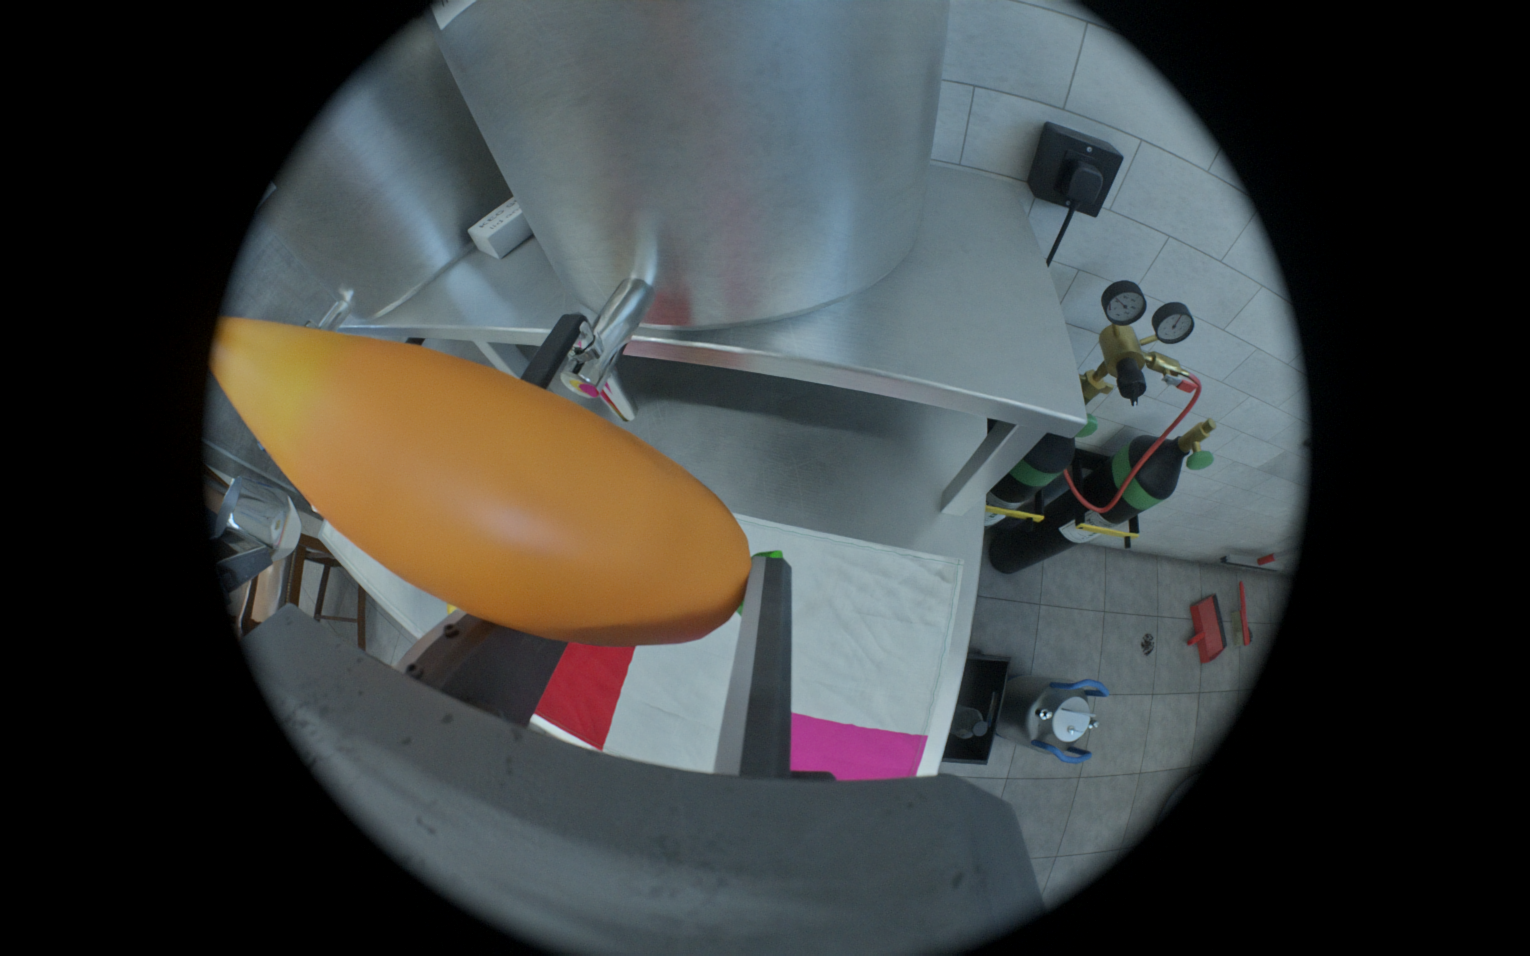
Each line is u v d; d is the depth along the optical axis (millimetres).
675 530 62
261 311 520
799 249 181
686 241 169
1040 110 248
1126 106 195
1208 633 828
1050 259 351
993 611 1078
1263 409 370
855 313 224
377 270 277
